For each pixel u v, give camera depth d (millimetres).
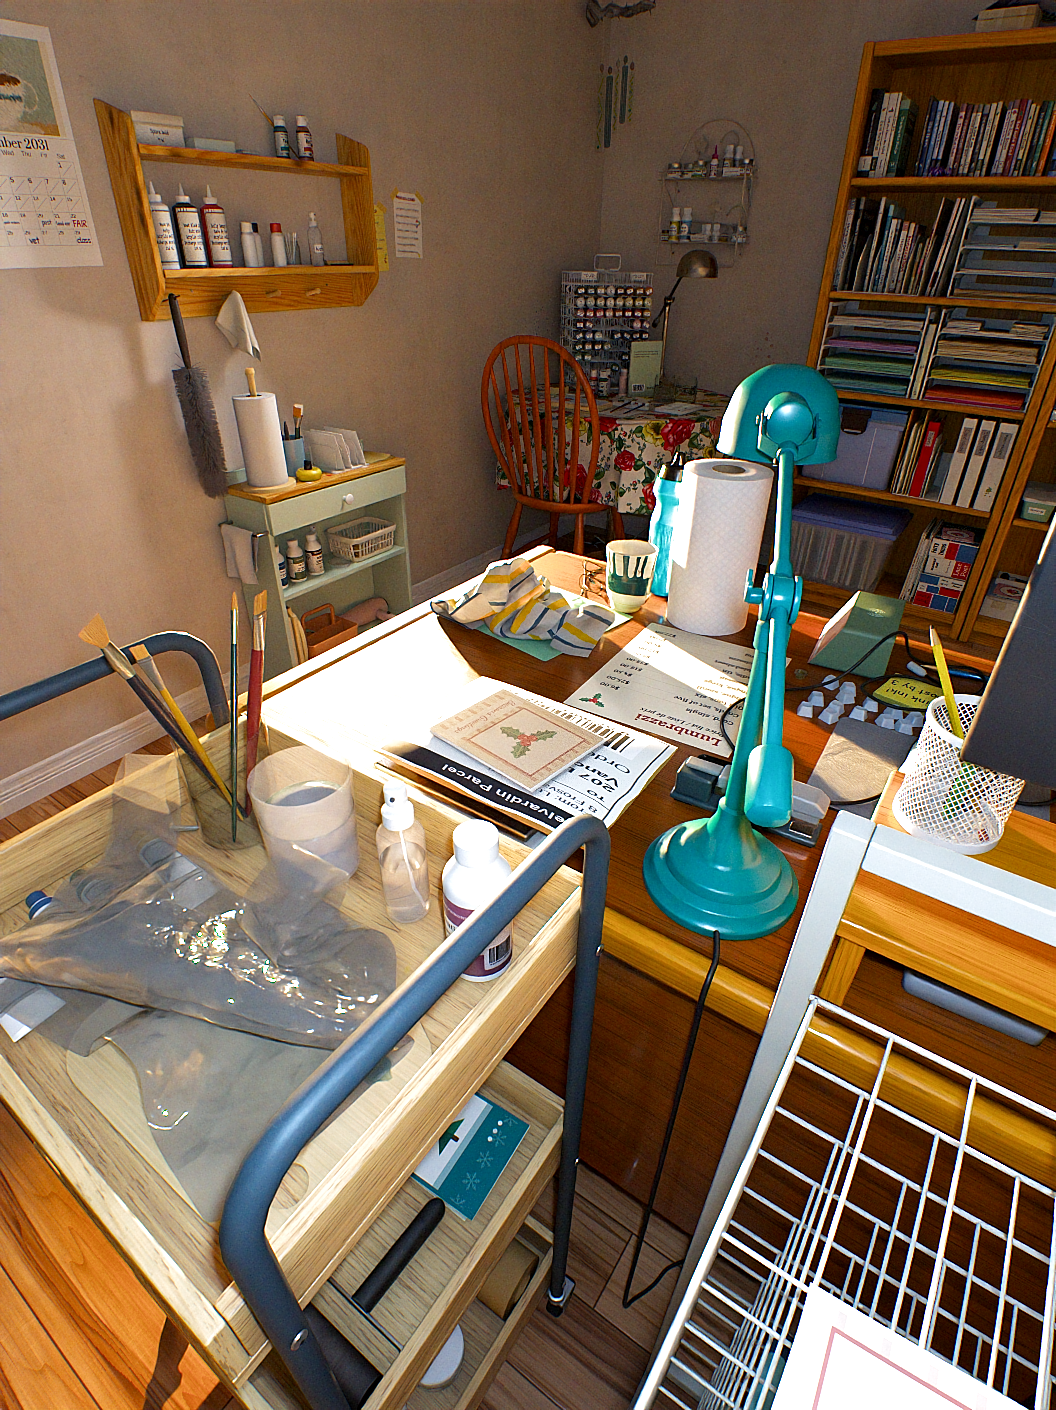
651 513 2513
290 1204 405
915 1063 504
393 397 2455
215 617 2157
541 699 787
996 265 2356
